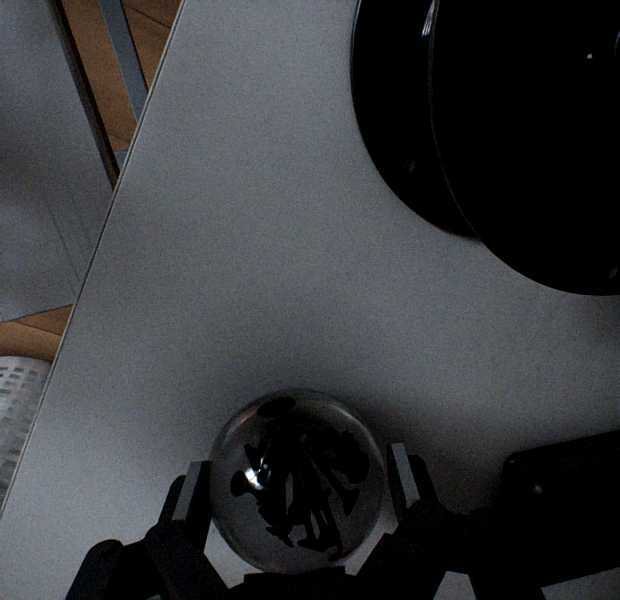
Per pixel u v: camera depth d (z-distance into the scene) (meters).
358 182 0.225
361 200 0.229
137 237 0.215
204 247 0.222
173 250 0.220
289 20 0.196
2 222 0.251
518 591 0.145
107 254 0.215
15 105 0.234
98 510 0.262
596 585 0.378
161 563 0.167
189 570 0.157
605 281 0.179
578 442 0.308
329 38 0.201
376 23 0.200
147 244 0.217
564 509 0.289
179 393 0.246
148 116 0.198
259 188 0.217
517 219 0.163
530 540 0.294
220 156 0.209
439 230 0.242
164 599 0.178
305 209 0.225
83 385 0.235
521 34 0.141
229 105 0.203
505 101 0.147
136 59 0.652
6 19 0.221
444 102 0.143
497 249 0.164
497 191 0.158
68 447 0.245
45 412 0.236
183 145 0.205
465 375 0.278
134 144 0.201
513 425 0.300
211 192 0.214
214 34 0.192
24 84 0.231
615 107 0.155
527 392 0.292
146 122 0.199
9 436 0.744
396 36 0.203
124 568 0.173
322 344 0.253
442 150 0.148
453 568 0.176
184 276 0.225
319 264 0.236
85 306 0.221
